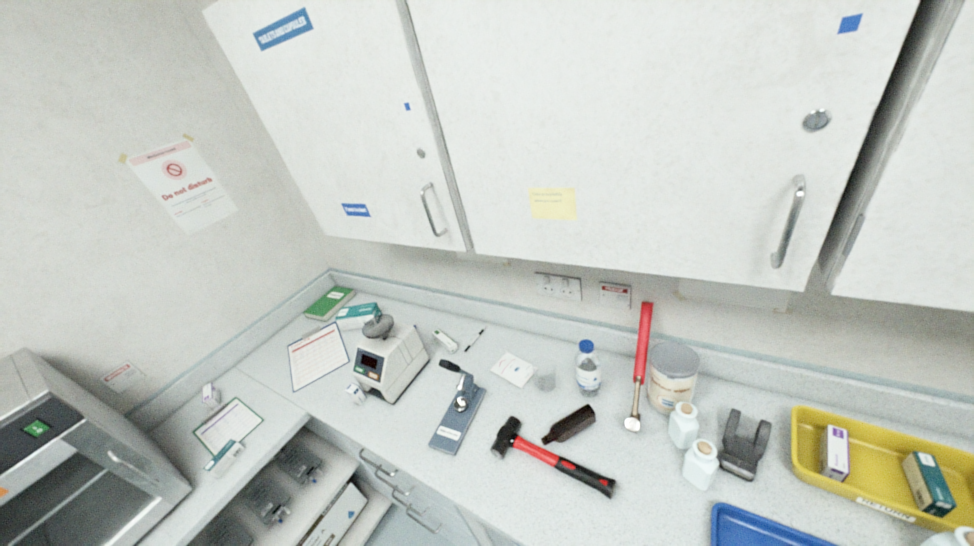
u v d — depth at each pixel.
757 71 0.375
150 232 1.224
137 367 1.245
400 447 0.988
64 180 1.049
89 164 1.086
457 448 0.936
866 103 0.350
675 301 0.897
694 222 0.500
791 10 0.339
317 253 1.759
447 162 0.693
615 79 0.446
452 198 0.718
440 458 0.934
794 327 0.783
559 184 0.573
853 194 0.435
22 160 0.983
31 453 0.757
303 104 0.777
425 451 0.960
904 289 0.423
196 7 1.165
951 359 0.670
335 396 1.205
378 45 0.592
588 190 0.553
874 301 0.676
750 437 0.805
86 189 1.087
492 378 1.112
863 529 0.641
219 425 1.213
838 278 0.451
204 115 1.304
